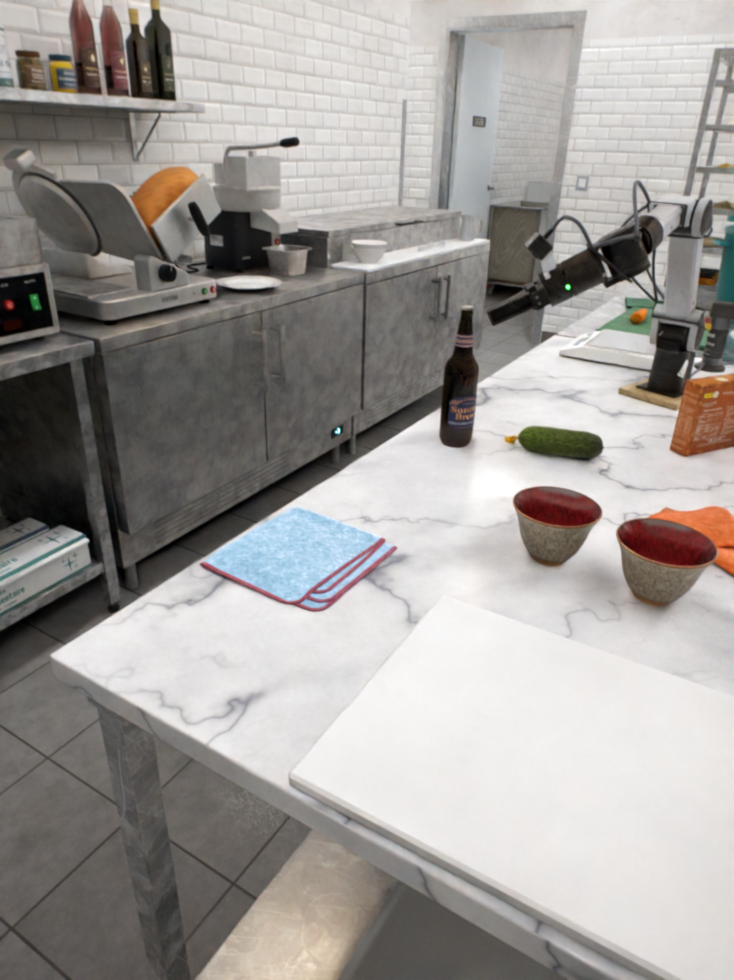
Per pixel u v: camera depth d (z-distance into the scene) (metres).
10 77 1.974
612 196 4.760
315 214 3.568
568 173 4.851
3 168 2.223
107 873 1.443
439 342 3.723
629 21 4.340
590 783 0.563
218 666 0.697
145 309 2.062
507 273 6.852
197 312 2.179
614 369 1.670
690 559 0.815
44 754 1.714
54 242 2.287
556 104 7.557
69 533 2.065
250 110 3.069
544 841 0.515
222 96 2.913
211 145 2.931
